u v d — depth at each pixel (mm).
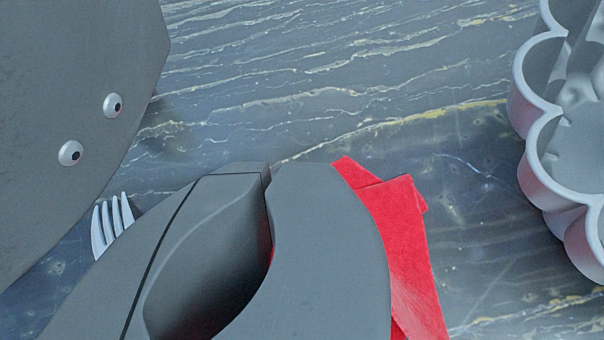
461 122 338
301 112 357
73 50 85
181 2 413
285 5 397
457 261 303
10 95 76
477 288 295
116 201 343
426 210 311
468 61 356
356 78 362
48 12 77
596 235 199
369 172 330
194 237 102
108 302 84
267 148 350
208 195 117
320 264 88
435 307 285
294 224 101
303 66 372
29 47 76
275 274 86
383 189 311
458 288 296
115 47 98
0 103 75
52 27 79
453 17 372
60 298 326
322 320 76
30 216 92
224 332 76
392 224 306
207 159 352
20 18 72
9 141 80
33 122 82
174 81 383
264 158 347
